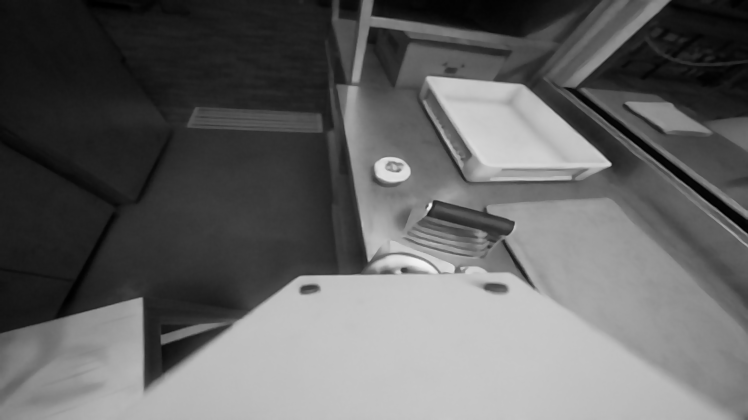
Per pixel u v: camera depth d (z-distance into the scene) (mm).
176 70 2089
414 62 693
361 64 635
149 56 2160
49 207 870
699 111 3522
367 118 590
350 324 54
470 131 611
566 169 512
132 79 1203
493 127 641
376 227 400
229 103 1923
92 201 1041
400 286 76
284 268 1175
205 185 1398
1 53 691
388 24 560
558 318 52
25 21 754
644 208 518
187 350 926
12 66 715
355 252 857
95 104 988
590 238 447
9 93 705
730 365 339
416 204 444
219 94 1973
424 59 689
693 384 315
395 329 51
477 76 768
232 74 2189
